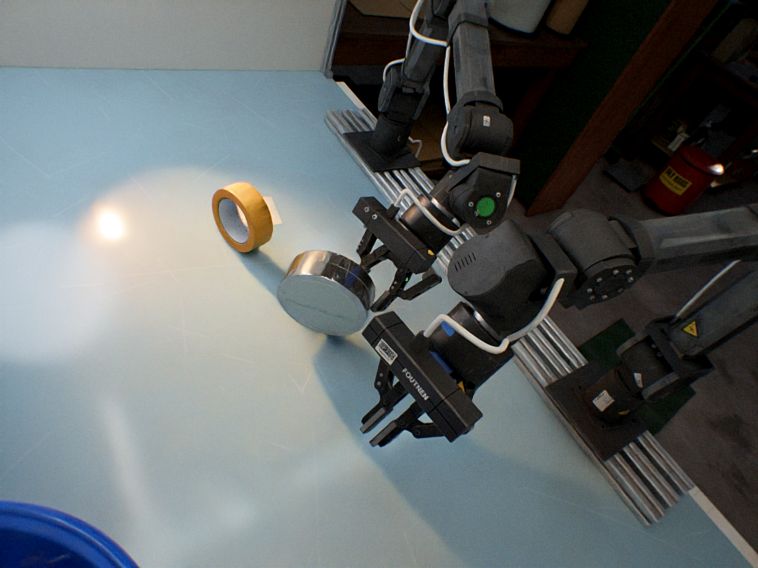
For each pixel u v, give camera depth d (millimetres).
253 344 738
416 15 871
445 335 476
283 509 600
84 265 739
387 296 706
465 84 664
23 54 979
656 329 692
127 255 774
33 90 959
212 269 806
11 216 758
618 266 413
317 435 675
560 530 690
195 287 773
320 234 936
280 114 1162
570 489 737
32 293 686
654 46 2121
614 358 2214
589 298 445
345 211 1002
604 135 2516
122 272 751
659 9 2006
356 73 3301
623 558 691
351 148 1135
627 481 740
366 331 448
